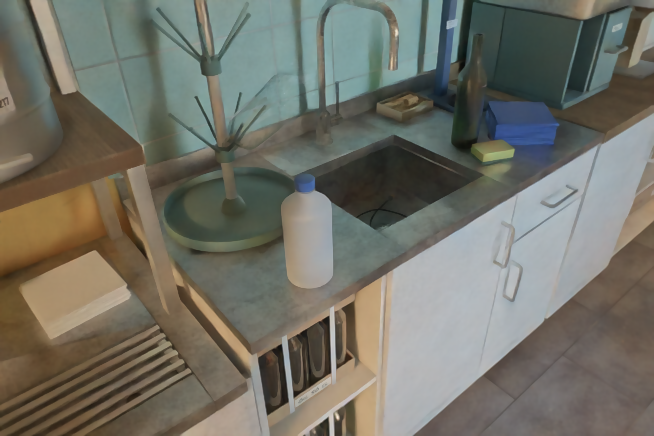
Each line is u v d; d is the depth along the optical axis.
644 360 1.850
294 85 1.402
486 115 1.510
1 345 0.950
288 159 1.362
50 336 0.956
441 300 1.240
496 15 1.625
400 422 1.411
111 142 0.815
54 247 1.169
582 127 1.475
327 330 1.224
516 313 1.643
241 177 1.269
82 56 1.027
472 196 1.184
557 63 1.528
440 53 1.594
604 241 1.938
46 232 1.142
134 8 1.051
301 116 1.454
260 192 1.209
